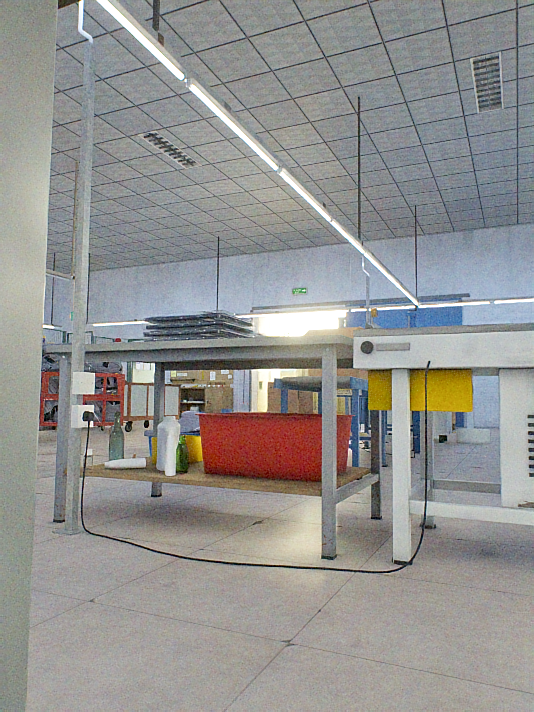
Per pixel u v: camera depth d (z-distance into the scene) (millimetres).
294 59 5740
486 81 6216
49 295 16081
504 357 1674
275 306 12965
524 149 7726
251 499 2888
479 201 9756
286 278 12999
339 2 4909
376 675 1057
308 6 4963
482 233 11268
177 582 1576
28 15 209
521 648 1180
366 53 5627
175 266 14330
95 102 6624
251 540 2053
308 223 11088
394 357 1811
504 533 2208
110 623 1286
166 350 2151
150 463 2562
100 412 6464
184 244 12711
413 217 10650
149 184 9155
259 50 5599
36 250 210
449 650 1167
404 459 1796
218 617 1328
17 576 199
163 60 2804
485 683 1032
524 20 5113
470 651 1163
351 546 1985
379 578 1633
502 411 1719
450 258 11490
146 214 10658
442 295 11415
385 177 8753
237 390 13299
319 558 1831
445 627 1285
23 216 205
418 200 9742
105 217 10865
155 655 1129
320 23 5186
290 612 1365
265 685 1016
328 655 1138
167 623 1289
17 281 202
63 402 2344
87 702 952
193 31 5320
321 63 5803
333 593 1502
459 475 3915
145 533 2140
